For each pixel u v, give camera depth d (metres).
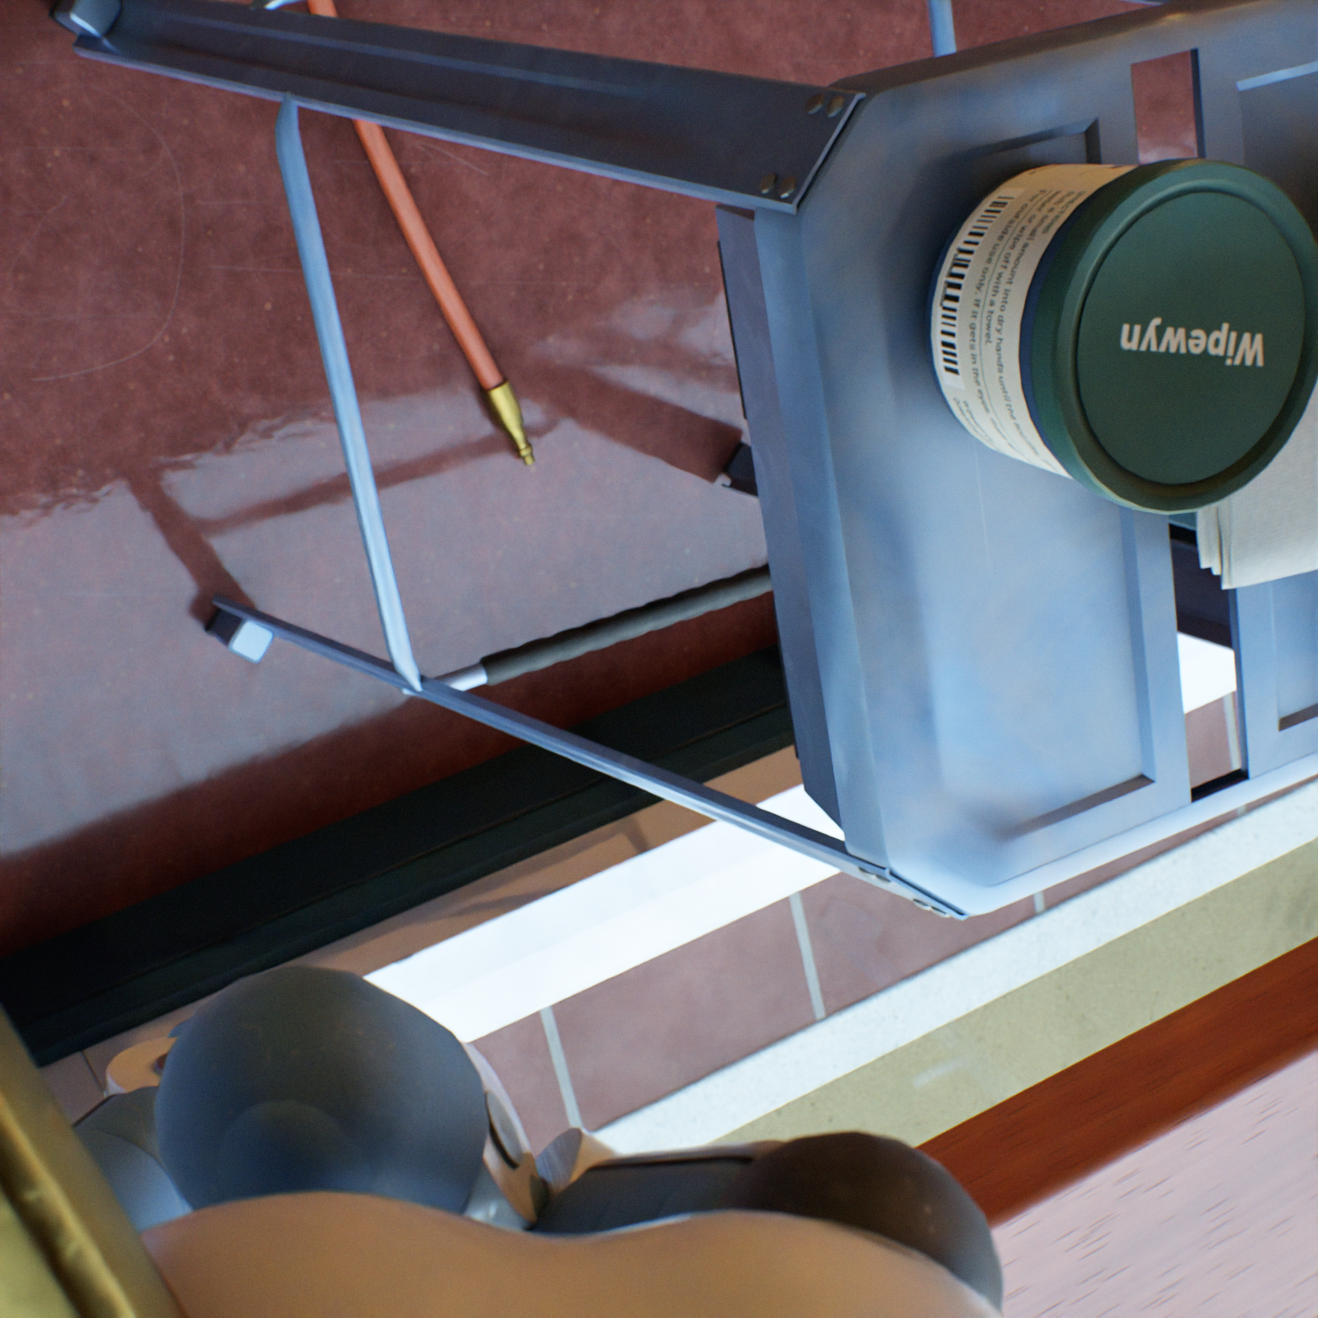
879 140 0.702
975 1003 1.639
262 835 1.489
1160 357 0.675
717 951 1.520
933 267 0.728
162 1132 0.152
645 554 1.574
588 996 1.479
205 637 1.434
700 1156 0.149
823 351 0.713
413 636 1.504
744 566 1.616
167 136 1.342
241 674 1.453
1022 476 0.767
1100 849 0.825
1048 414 0.666
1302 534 0.796
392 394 1.453
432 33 0.945
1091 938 1.678
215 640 1.438
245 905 1.419
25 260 1.321
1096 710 0.810
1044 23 1.620
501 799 1.488
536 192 1.465
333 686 1.486
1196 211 0.667
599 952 1.402
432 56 0.936
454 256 1.449
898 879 0.795
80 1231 0.101
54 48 1.298
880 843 0.779
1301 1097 0.448
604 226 1.494
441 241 1.442
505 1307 0.113
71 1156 0.104
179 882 1.469
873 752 0.765
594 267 1.499
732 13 1.499
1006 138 0.725
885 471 0.736
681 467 1.570
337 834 1.491
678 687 1.605
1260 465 0.704
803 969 1.559
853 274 0.710
